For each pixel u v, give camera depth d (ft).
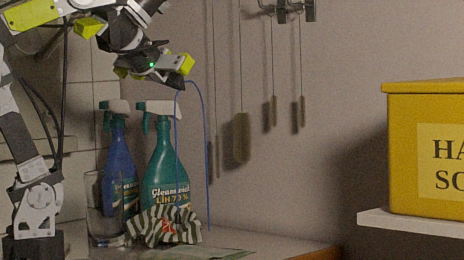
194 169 6.260
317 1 5.368
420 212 4.008
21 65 6.128
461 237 3.812
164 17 6.367
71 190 6.498
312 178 5.498
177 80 4.932
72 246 5.599
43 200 4.507
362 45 5.156
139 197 6.446
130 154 6.374
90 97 6.598
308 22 5.429
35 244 4.492
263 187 5.799
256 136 5.810
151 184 5.864
